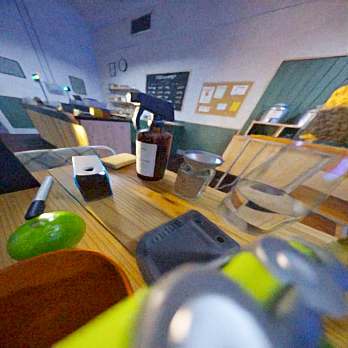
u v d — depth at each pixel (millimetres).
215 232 139
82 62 2961
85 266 92
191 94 2174
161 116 201
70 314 81
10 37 2107
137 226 160
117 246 133
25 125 2789
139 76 2604
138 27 2126
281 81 1479
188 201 224
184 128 2569
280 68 1436
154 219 174
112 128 1319
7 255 112
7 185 177
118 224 158
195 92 2121
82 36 2737
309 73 1337
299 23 1247
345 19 1107
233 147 1758
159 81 2389
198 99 2130
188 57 1935
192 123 2408
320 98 1374
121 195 214
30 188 199
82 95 3306
